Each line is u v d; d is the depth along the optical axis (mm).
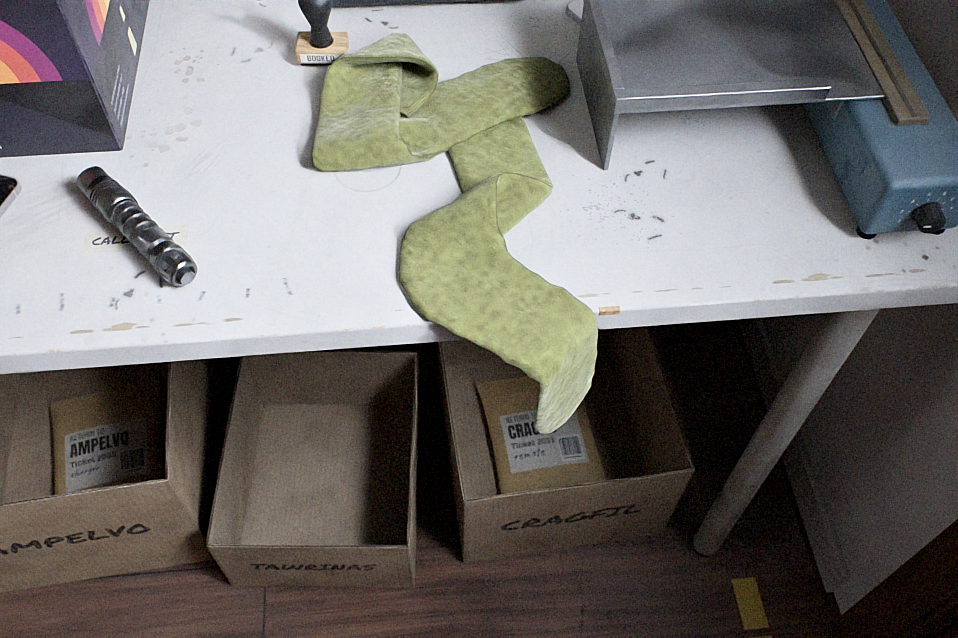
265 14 836
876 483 1126
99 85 683
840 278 667
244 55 801
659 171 728
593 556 1292
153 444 1352
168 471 1065
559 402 660
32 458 1360
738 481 1093
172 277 633
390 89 752
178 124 749
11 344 620
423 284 647
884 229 674
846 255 680
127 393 1406
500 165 718
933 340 979
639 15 730
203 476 1253
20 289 647
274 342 636
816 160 738
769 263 674
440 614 1241
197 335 627
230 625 1227
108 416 1374
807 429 1316
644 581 1273
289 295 649
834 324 812
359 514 1317
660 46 708
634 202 708
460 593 1258
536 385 1426
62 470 1323
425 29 827
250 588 1256
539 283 648
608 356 1486
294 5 844
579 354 640
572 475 1332
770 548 1304
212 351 638
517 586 1265
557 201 707
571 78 792
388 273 662
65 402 1399
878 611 1117
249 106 763
